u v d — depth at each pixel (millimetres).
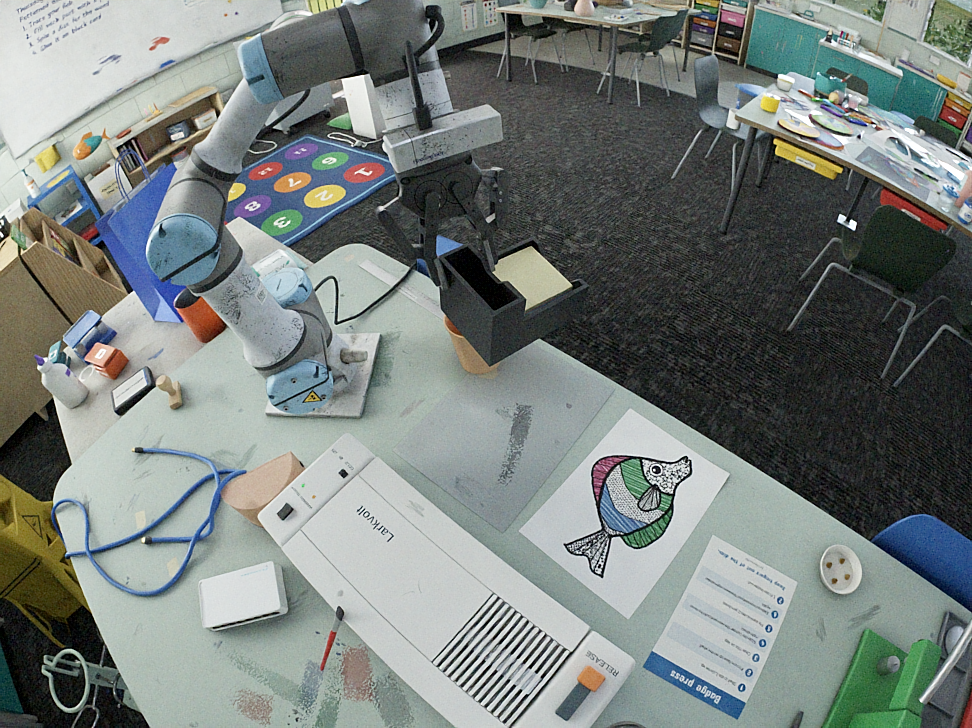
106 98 2158
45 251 1336
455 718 394
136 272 855
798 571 546
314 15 289
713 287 1874
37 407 1565
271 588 554
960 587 480
